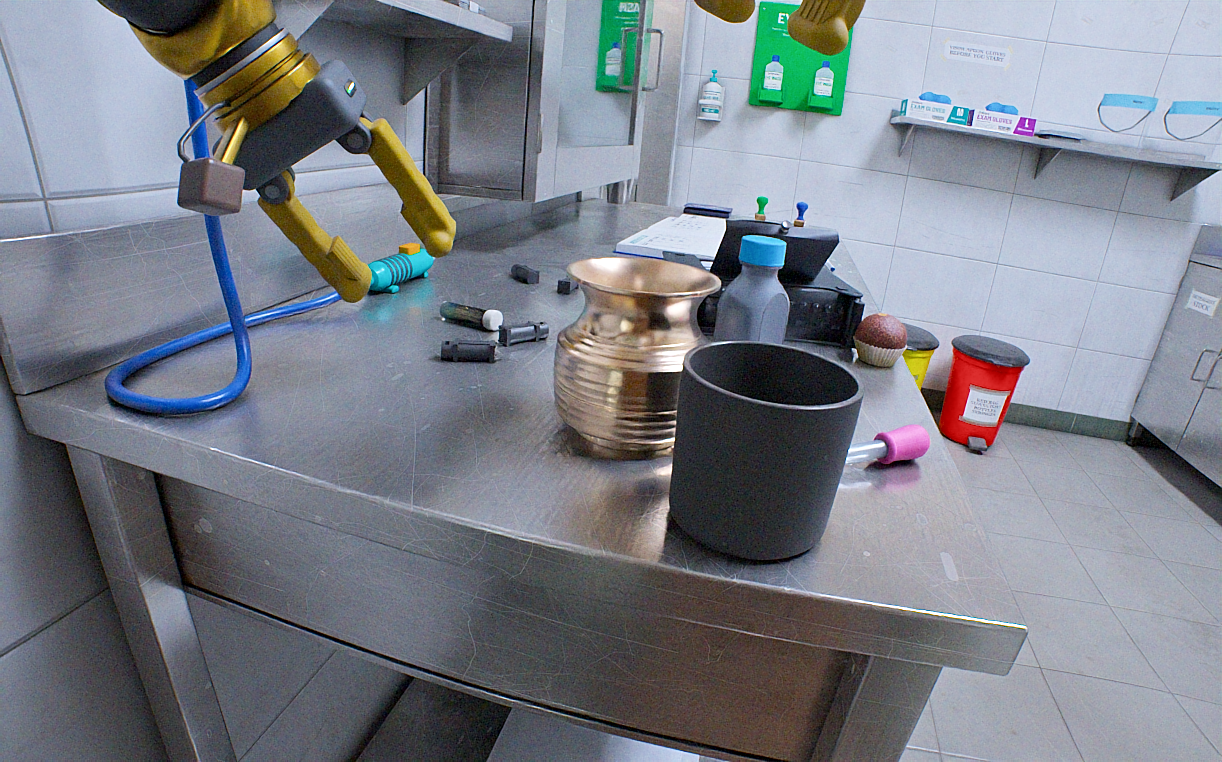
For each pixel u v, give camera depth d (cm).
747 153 263.0
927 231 255.6
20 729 40.2
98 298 39.8
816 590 27.1
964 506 34.5
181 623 45.1
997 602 26.6
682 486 29.7
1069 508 204.2
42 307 36.3
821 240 56.0
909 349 233.1
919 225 255.6
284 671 67.9
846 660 32.9
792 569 28.4
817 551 29.8
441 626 39.2
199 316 49.0
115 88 39.5
